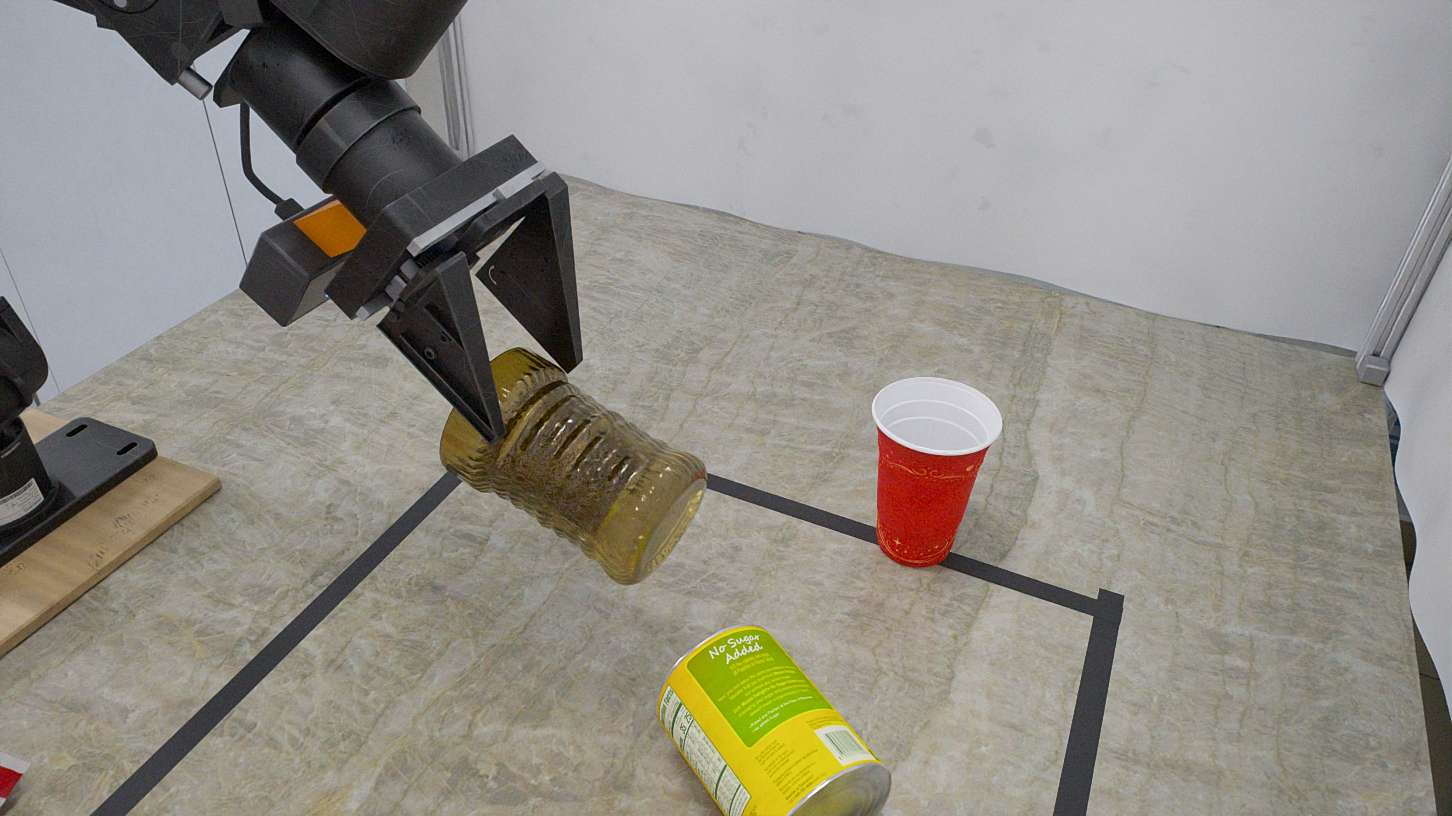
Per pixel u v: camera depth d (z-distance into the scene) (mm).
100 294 1758
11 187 1569
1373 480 785
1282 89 836
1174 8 841
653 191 1133
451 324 485
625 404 830
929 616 659
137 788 543
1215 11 827
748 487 753
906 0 920
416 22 448
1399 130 828
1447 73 795
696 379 862
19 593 635
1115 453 801
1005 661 632
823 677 617
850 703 603
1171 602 676
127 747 563
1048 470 781
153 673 603
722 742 506
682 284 988
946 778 565
